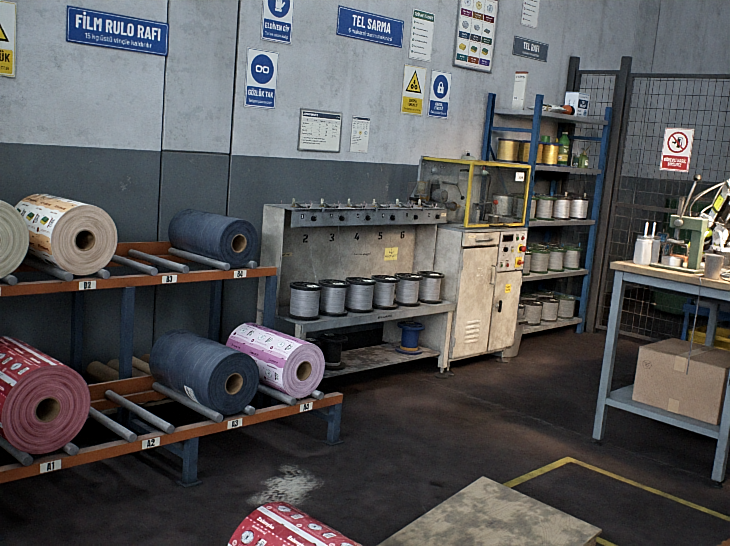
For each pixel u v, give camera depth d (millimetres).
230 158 4196
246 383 3189
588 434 3986
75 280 3136
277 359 3364
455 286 4688
